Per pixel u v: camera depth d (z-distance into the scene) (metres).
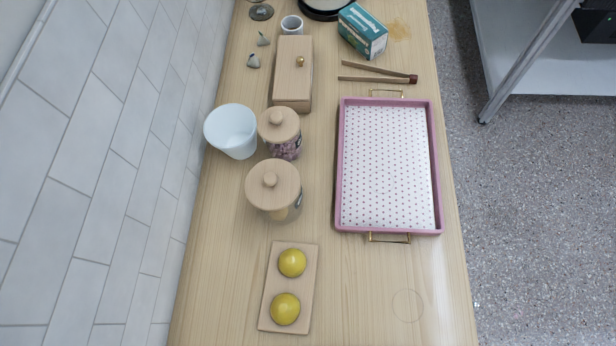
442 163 0.790
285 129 0.690
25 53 0.344
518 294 1.511
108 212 0.469
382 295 0.665
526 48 1.415
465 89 2.006
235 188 0.764
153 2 0.579
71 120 0.404
